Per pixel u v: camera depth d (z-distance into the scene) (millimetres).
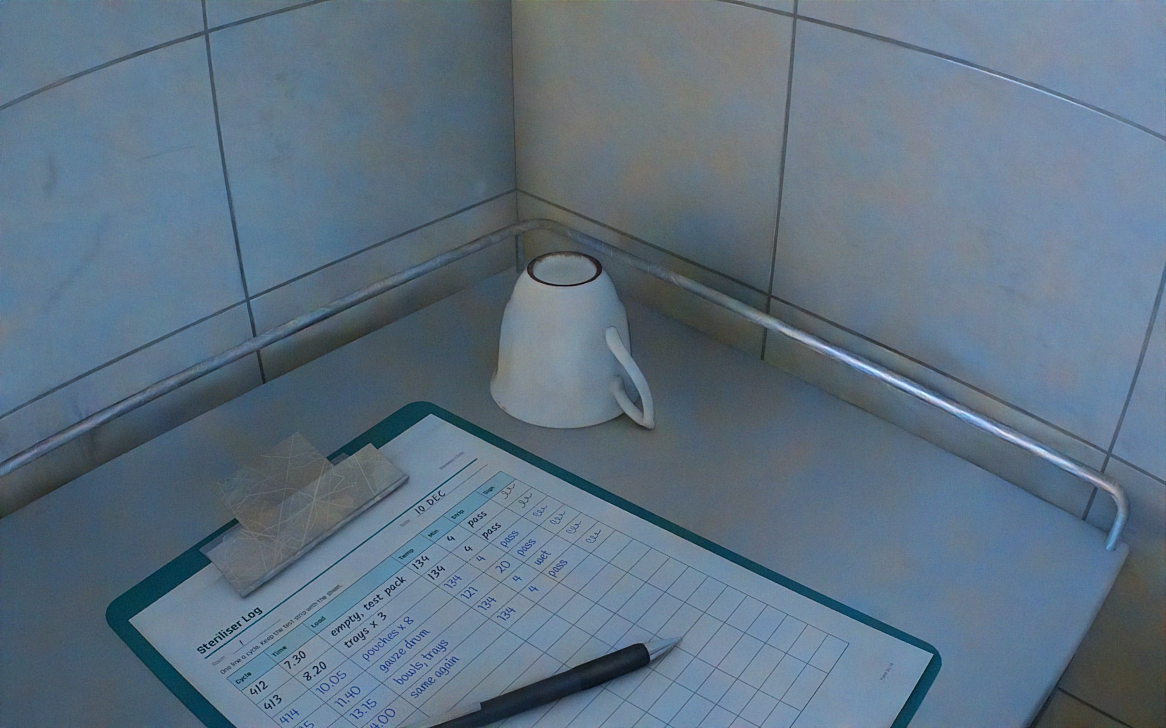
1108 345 471
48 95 472
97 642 400
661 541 459
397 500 485
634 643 407
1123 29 390
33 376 534
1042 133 454
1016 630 407
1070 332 487
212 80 553
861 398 618
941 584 436
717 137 617
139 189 545
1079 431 505
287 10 570
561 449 526
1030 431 531
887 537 465
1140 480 482
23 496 555
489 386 575
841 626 410
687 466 513
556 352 524
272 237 635
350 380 581
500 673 393
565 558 451
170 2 507
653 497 493
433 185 721
